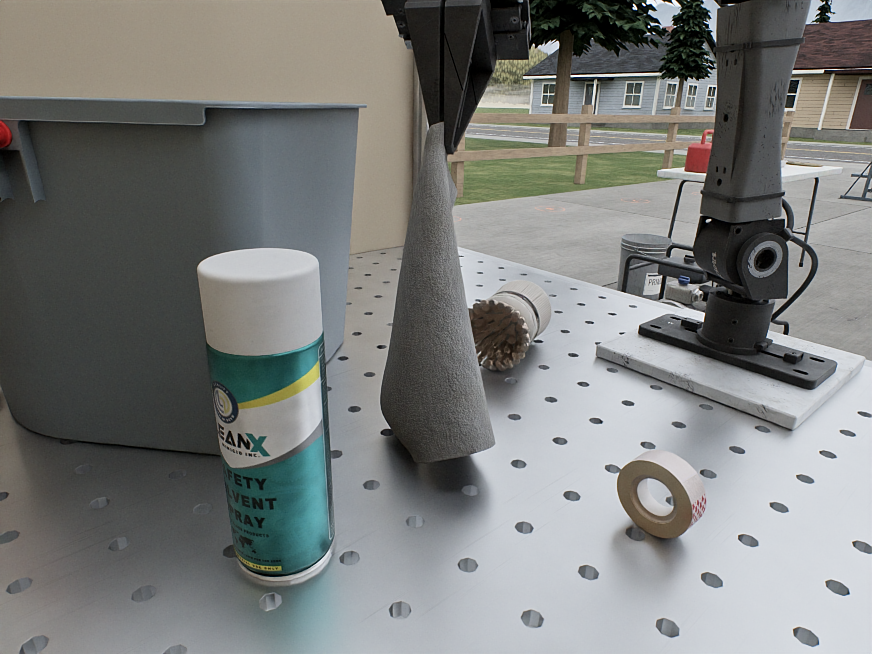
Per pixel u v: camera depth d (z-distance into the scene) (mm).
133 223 382
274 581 337
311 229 497
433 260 410
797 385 558
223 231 377
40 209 387
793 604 330
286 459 308
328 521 347
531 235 5281
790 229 559
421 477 434
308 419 309
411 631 307
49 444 465
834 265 4476
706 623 316
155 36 760
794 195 8209
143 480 424
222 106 339
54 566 344
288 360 289
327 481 338
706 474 453
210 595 327
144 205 376
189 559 352
